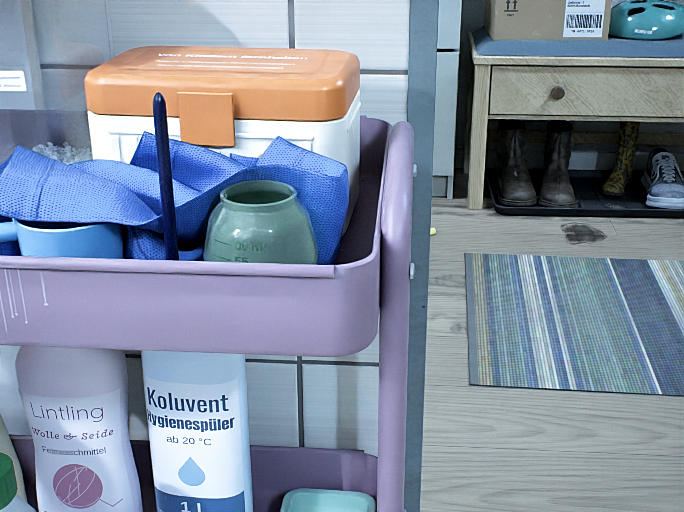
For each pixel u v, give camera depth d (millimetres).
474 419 1621
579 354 1820
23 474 843
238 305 451
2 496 580
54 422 699
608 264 2216
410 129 606
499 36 2426
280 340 457
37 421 703
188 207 492
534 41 2415
